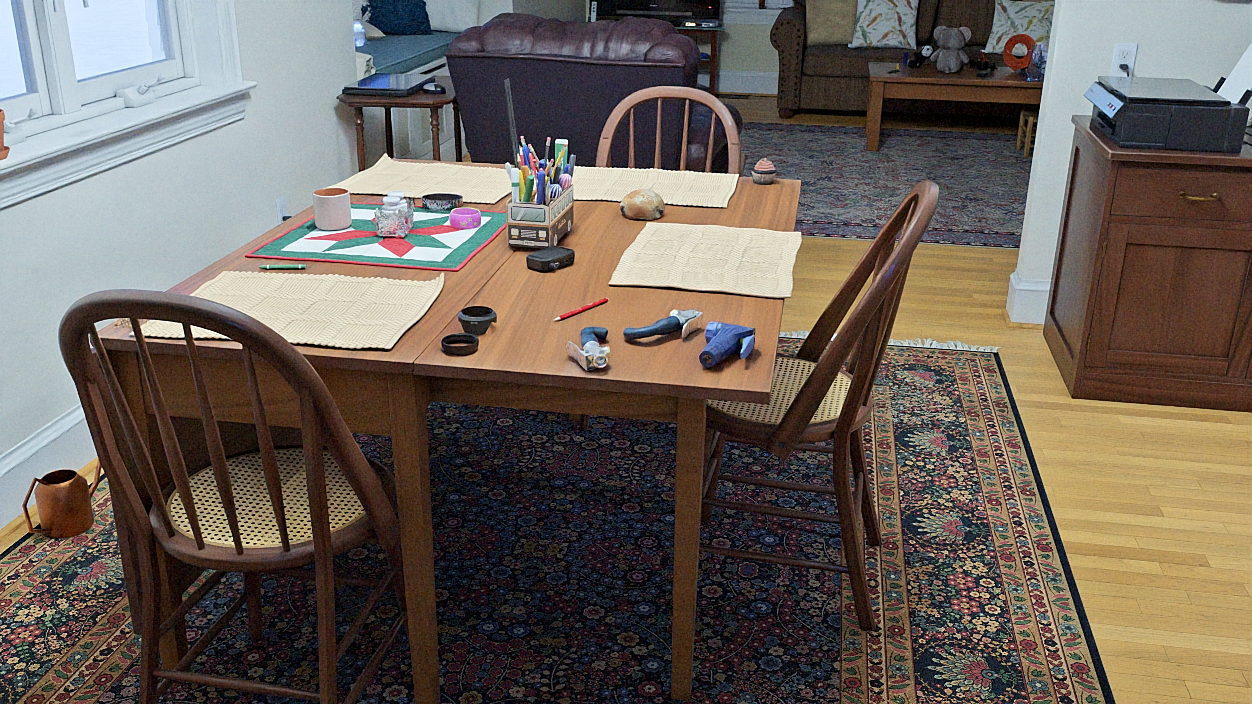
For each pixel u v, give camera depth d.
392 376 1.919
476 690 2.242
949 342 4.004
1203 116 3.261
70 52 3.018
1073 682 2.288
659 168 3.410
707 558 2.695
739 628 2.441
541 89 4.192
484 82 4.240
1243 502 2.990
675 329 1.982
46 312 2.880
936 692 2.253
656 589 2.573
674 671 2.197
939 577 2.635
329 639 1.894
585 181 3.018
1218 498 3.008
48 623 2.425
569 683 2.266
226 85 3.649
